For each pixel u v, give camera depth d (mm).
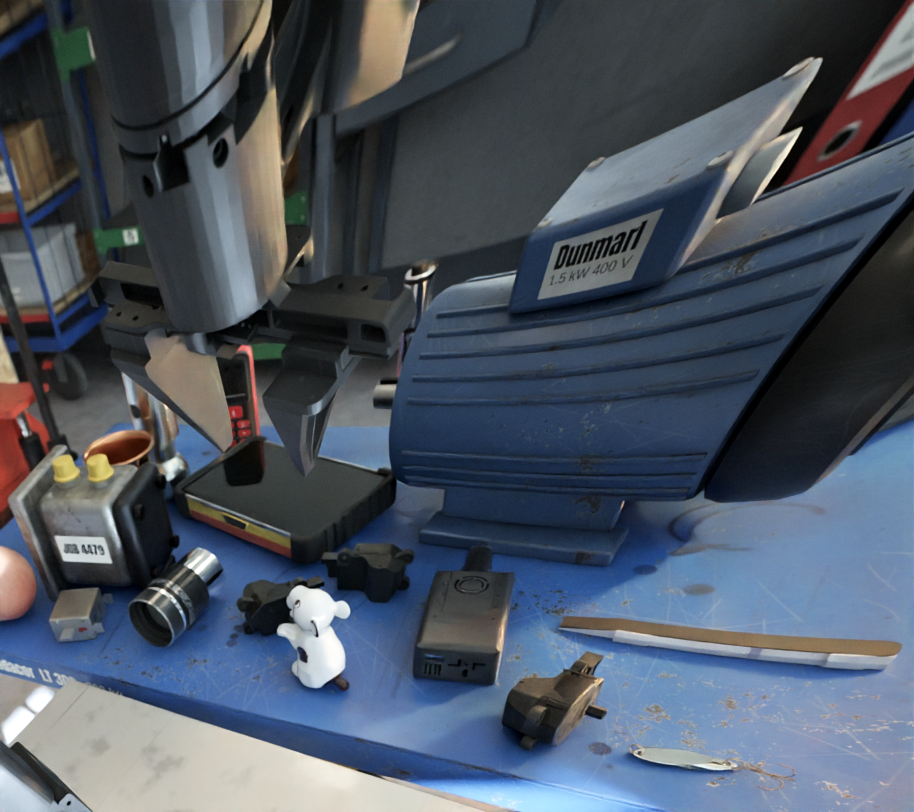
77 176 3146
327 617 530
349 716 553
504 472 605
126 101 255
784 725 471
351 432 867
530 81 2412
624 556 607
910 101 2136
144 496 670
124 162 275
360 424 2469
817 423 500
